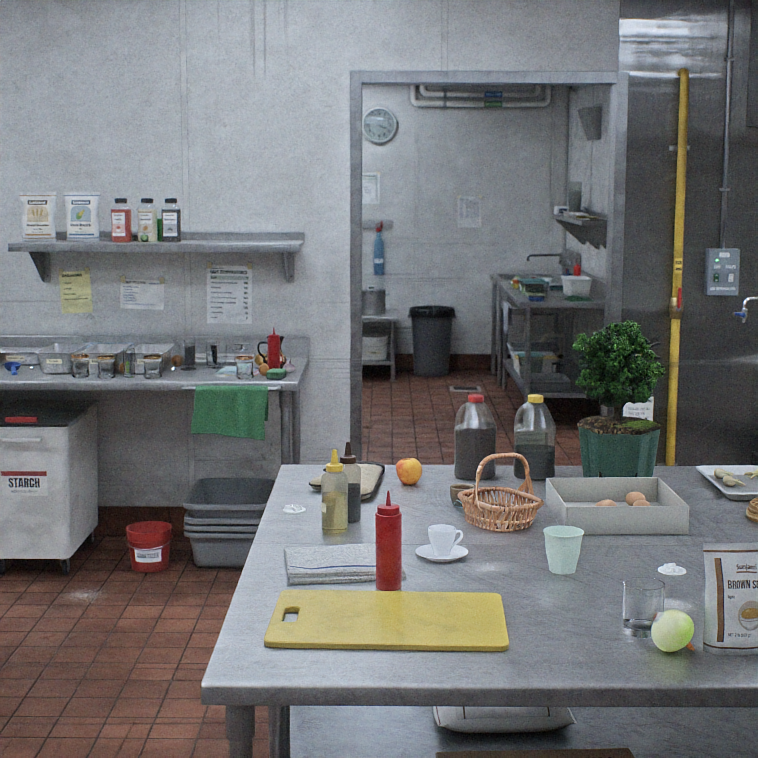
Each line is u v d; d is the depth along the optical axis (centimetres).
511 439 868.5
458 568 280.7
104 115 599.9
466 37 593.2
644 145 600.3
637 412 602.2
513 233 1158.9
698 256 608.4
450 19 592.0
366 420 935.0
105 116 600.0
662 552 292.9
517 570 279.4
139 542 570.7
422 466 379.7
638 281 610.5
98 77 597.2
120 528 630.9
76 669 460.6
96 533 631.4
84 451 585.0
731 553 228.8
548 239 1159.5
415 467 354.5
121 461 626.3
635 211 605.3
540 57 594.4
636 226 606.4
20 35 594.4
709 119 598.2
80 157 603.1
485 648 231.1
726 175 598.5
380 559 264.3
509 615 250.6
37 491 555.6
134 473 627.2
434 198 1154.4
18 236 609.2
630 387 348.6
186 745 399.3
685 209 605.0
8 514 557.6
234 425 538.7
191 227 608.0
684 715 362.4
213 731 409.5
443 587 267.7
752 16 587.7
